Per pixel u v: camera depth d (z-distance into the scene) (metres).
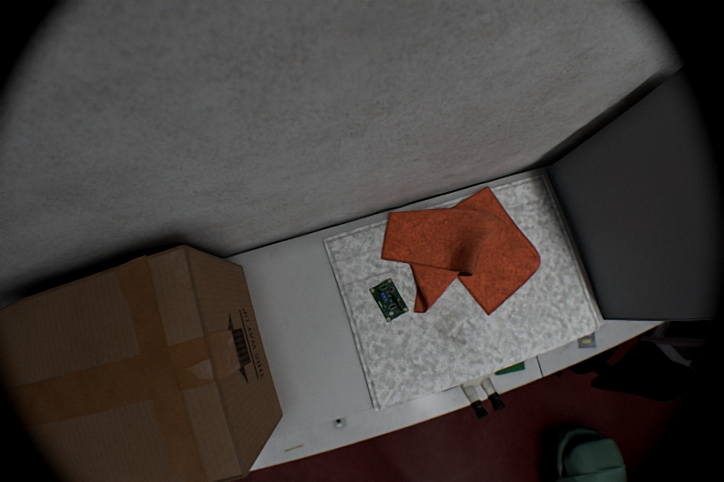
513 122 0.362
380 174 0.403
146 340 0.333
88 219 0.284
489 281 0.540
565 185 0.544
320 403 0.509
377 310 0.533
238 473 0.310
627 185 0.419
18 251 0.292
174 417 0.318
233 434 0.317
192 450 0.311
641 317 0.447
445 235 0.547
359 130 0.284
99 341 0.333
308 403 0.509
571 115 0.387
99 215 0.284
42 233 0.277
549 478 1.912
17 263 0.317
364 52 0.193
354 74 0.211
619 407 2.176
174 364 0.329
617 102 0.383
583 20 0.208
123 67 0.148
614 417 2.162
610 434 2.139
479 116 0.324
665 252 0.383
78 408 0.318
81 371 0.326
